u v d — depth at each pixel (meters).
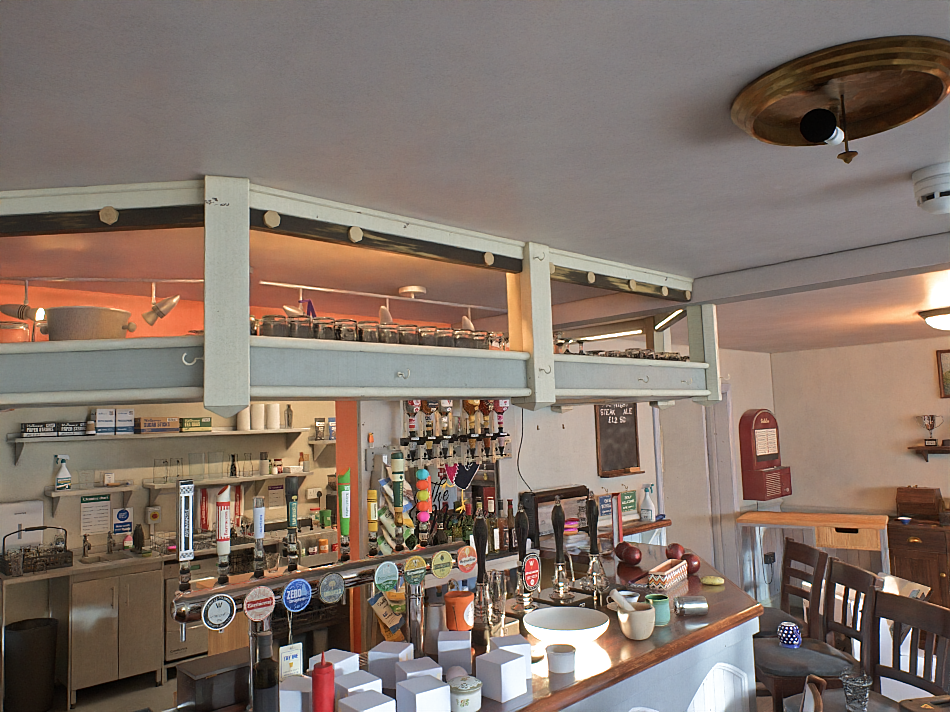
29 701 4.533
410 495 3.424
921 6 0.967
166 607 5.136
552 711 1.905
